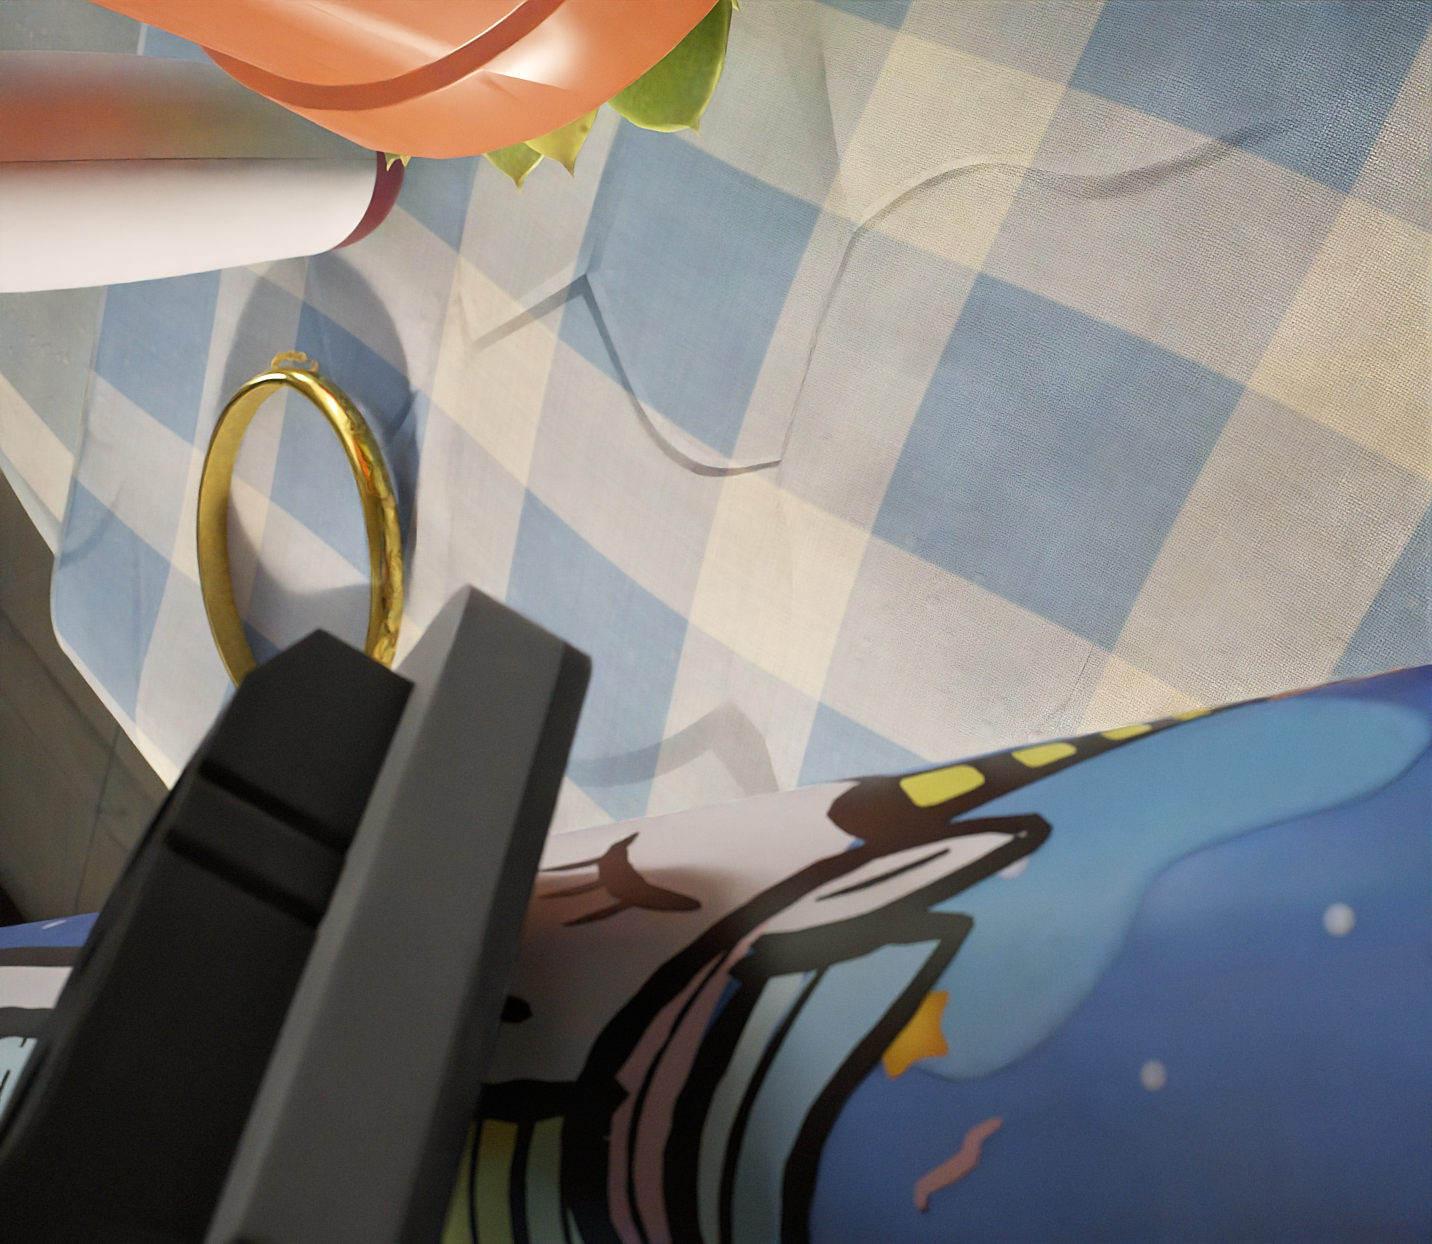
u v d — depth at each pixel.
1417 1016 0.063
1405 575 0.180
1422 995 0.063
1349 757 0.072
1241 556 0.192
